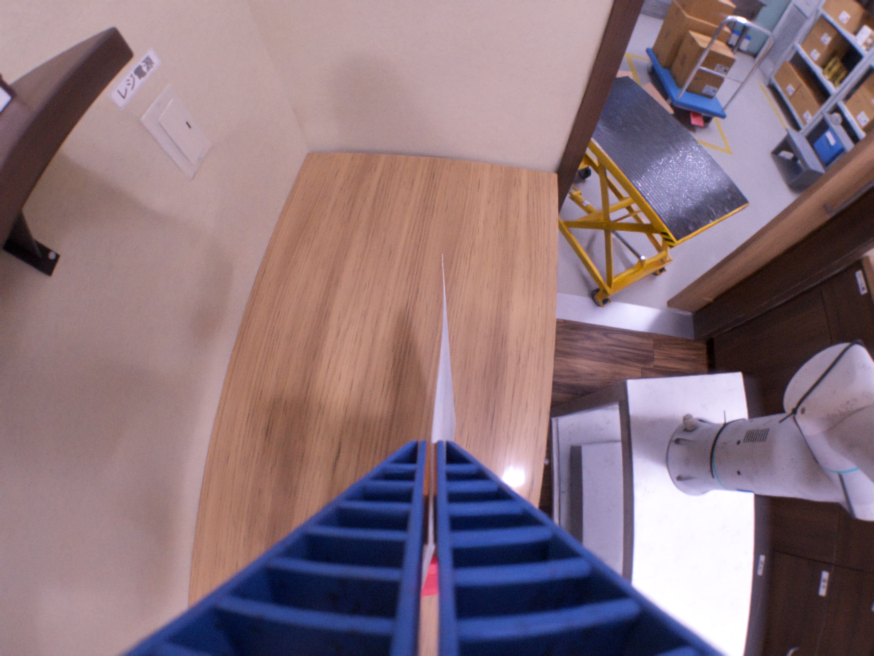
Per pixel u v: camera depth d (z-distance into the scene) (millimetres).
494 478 75
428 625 423
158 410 405
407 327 578
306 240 642
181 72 329
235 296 571
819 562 528
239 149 498
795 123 1999
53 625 180
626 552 549
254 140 531
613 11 345
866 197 518
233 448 519
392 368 557
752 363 1047
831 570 479
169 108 323
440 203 657
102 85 105
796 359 825
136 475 358
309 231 648
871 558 378
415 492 69
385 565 52
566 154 631
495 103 559
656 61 1893
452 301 590
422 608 433
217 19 348
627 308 1468
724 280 1136
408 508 62
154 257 373
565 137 600
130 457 349
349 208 662
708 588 476
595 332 1440
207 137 418
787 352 871
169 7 265
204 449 512
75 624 209
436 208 654
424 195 665
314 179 693
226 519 479
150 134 317
